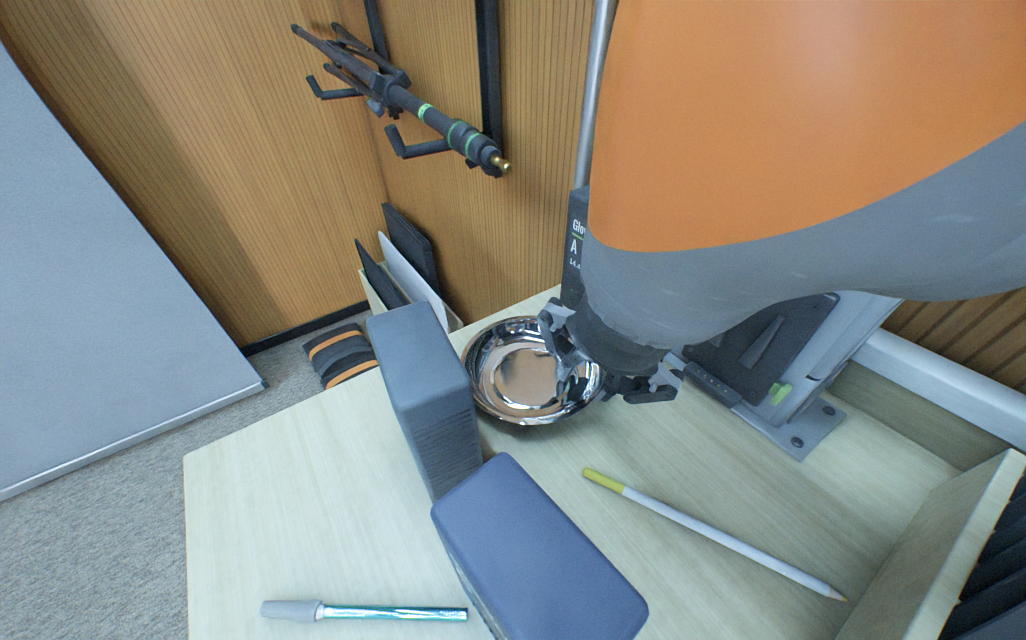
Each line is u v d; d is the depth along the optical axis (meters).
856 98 0.083
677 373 0.309
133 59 1.025
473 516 0.175
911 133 0.085
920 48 0.077
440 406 0.234
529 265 0.887
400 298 1.224
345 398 0.408
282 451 0.363
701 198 0.115
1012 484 0.260
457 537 0.169
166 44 1.042
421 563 0.293
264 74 1.184
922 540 0.270
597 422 0.383
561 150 0.640
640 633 0.261
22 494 1.246
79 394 1.152
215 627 0.267
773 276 0.127
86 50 0.974
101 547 1.126
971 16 0.073
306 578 0.286
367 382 0.423
